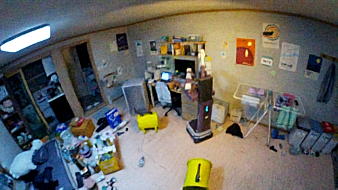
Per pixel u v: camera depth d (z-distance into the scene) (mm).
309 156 1198
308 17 981
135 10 1492
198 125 2102
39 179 1127
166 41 2862
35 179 1074
